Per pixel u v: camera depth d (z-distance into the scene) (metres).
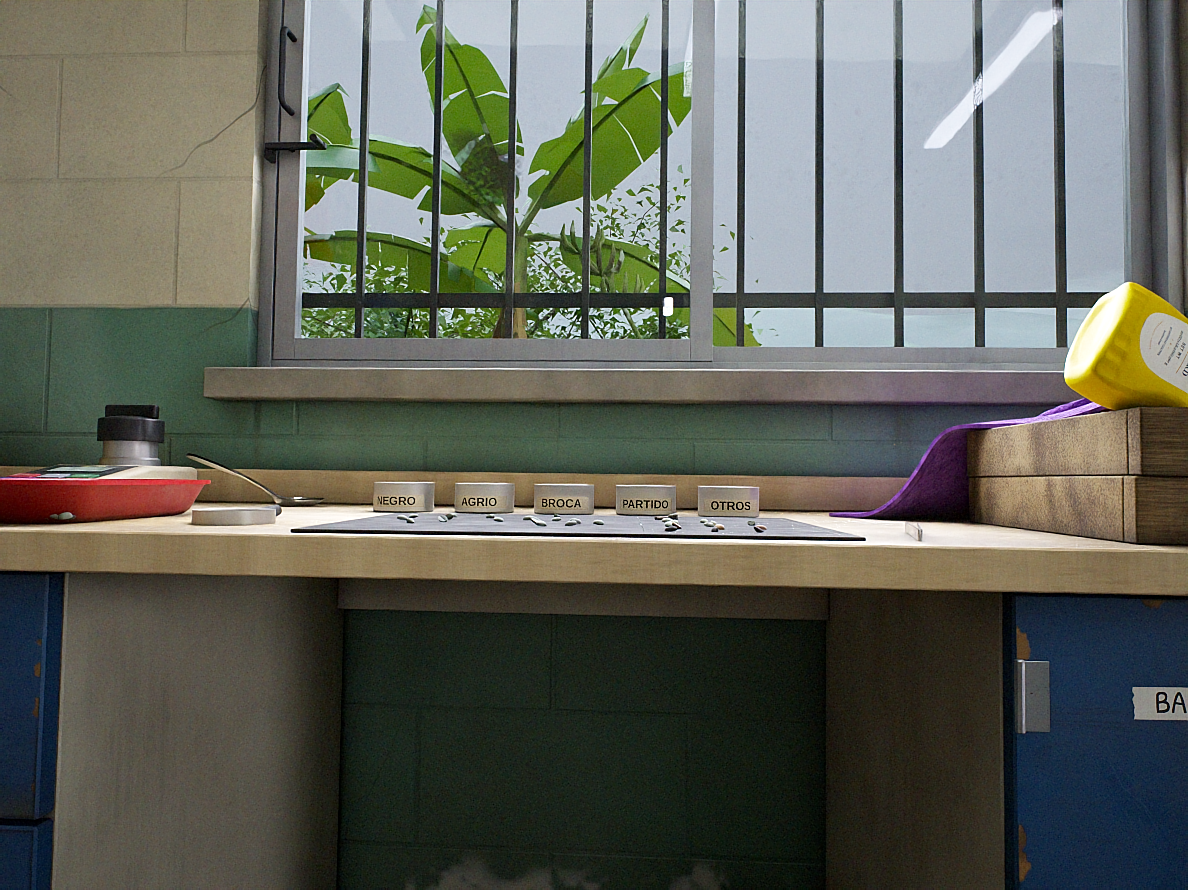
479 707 1.157
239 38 1.226
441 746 1.158
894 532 0.671
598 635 1.152
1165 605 0.539
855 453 1.141
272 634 0.940
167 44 1.233
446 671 1.163
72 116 1.237
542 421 1.171
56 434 1.215
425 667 1.165
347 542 0.555
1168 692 0.536
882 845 0.838
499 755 1.152
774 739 1.130
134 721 0.688
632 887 1.133
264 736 0.923
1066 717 0.540
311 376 1.143
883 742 0.839
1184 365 0.590
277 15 1.256
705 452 1.154
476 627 1.163
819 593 1.091
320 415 1.191
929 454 0.860
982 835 0.589
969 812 0.614
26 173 1.237
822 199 1.278
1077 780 0.537
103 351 1.217
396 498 0.918
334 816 1.132
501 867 1.145
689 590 1.102
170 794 0.742
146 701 0.705
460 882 1.147
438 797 1.155
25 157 1.239
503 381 1.126
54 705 0.596
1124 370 0.587
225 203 1.215
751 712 1.134
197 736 0.785
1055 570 0.525
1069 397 1.078
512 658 1.158
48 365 1.221
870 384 1.095
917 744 0.733
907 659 0.764
